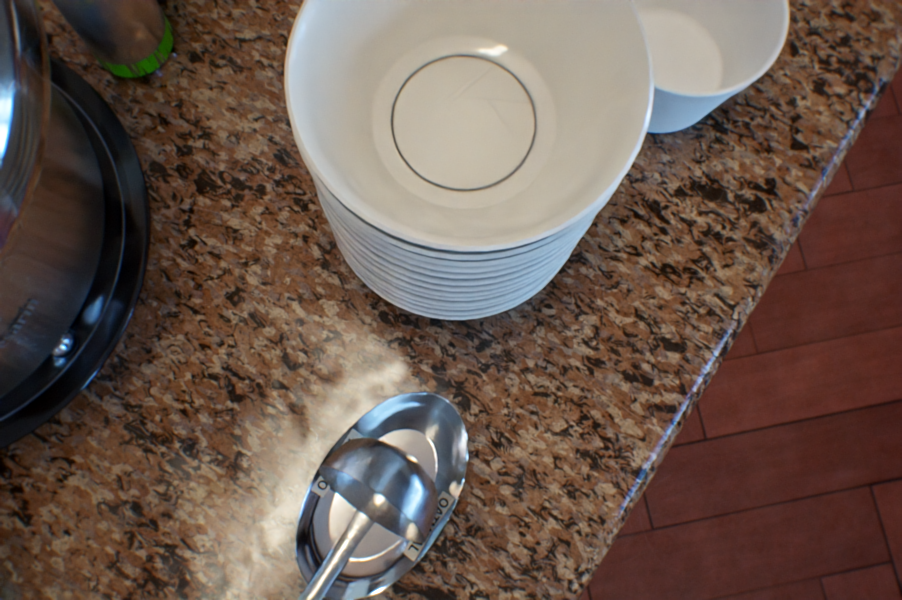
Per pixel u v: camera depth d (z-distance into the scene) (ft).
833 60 1.900
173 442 1.709
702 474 4.682
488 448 1.716
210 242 1.794
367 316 1.767
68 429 1.711
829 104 1.878
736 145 1.856
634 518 4.629
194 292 1.772
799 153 1.854
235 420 1.720
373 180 1.216
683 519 4.632
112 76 1.867
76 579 1.653
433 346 1.756
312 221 1.807
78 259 1.587
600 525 1.691
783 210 1.827
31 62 1.153
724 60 1.856
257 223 1.804
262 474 1.699
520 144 1.289
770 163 1.848
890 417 4.761
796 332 4.851
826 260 4.940
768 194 1.834
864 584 4.577
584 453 1.716
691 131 1.861
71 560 1.660
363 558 1.661
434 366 1.748
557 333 1.765
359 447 1.513
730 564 4.587
